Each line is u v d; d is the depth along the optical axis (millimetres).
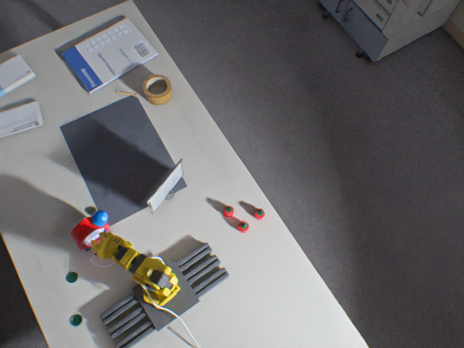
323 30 2686
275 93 2463
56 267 1265
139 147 1448
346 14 2441
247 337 1218
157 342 1197
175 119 1504
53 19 2590
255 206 1387
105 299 1236
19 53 1581
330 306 1268
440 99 2520
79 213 1339
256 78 2499
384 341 1930
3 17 2574
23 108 1471
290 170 2263
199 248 1287
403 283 2048
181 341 1202
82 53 1583
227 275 1258
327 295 1282
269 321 1240
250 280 1286
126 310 1217
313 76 2531
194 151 1456
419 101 2504
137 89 1546
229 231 1346
